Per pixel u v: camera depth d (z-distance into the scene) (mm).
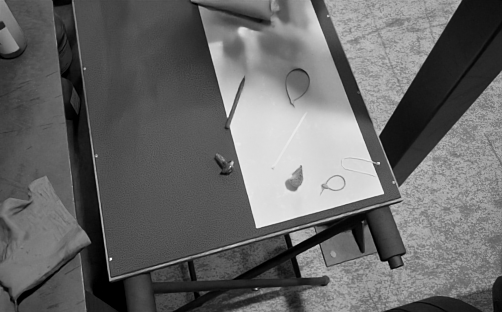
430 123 1075
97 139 1089
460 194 1937
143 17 1230
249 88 1151
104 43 1195
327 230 1201
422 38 2246
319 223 1031
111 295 1591
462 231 1875
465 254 1839
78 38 1206
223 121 1115
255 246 1831
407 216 1894
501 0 763
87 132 1829
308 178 1062
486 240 1863
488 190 1947
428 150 1242
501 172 1981
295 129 1104
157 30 1215
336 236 1842
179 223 1015
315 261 1814
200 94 1143
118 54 1183
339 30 2252
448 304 1098
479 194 1939
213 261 1804
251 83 1157
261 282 1403
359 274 1798
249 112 1125
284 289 1769
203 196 1040
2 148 991
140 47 1193
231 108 1128
